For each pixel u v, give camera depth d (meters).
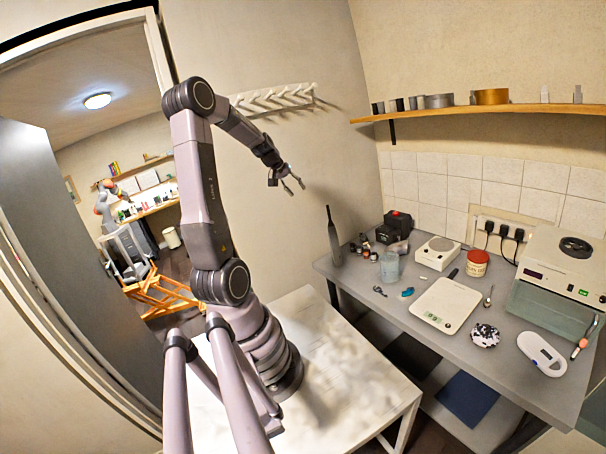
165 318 2.298
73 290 0.847
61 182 1.084
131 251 3.511
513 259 0.739
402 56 0.803
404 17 0.700
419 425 0.955
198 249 0.404
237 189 0.868
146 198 3.928
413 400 0.435
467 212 0.860
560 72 0.386
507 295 0.614
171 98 0.360
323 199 1.080
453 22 0.570
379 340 1.226
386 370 0.526
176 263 3.506
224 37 0.679
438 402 0.818
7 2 0.285
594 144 0.381
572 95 0.385
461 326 0.587
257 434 0.096
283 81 0.834
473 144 0.732
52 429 0.639
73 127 2.327
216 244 0.406
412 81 0.826
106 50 1.168
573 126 0.417
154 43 0.578
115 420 0.808
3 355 0.507
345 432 0.414
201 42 0.649
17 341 0.539
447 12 0.565
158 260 3.792
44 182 0.878
